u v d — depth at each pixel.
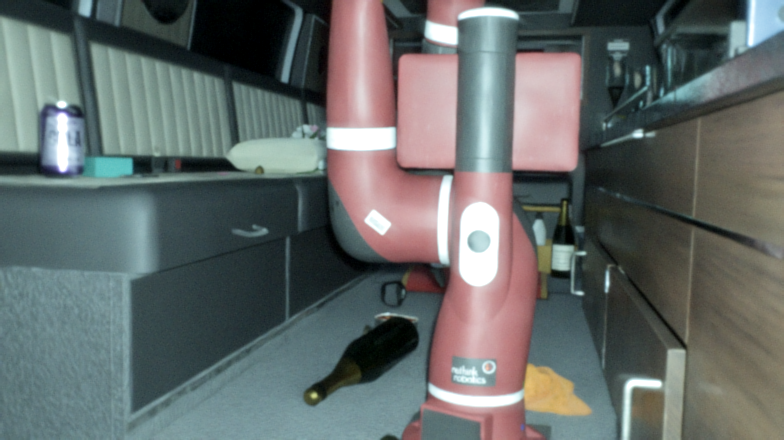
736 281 0.545
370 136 1.020
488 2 3.270
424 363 1.448
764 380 0.472
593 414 1.169
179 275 1.085
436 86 0.990
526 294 0.960
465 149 0.941
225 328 1.256
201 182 1.143
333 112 1.030
